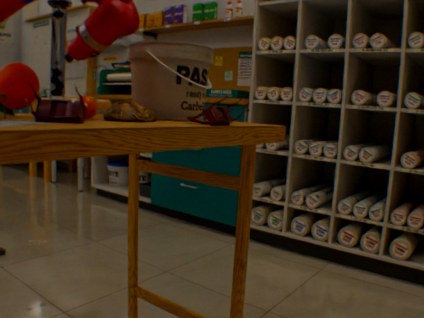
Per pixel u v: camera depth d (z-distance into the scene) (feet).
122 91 11.599
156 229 8.674
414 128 7.566
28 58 15.956
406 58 6.166
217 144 2.723
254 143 3.121
